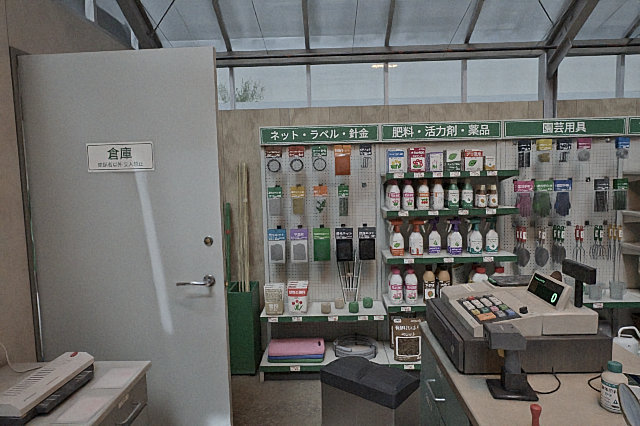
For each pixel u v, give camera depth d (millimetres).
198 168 1731
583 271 1210
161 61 1703
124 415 1449
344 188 2981
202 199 1742
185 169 1736
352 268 3209
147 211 1764
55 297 1831
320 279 3222
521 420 981
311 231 3190
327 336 3261
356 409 1803
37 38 1879
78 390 1428
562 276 3179
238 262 3306
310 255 3207
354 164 3138
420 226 3169
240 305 2934
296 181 3158
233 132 3216
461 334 1235
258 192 3253
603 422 965
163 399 1836
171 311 1797
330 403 1894
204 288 1776
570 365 1189
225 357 1797
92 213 1783
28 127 1770
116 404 1374
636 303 2859
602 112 3144
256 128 3210
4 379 1521
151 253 1780
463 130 3063
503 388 1102
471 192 2849
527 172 3116
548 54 3140
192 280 1777
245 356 2967
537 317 1204
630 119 3031
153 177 1749
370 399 1747
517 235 3083
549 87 3176
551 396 1080
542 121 3046
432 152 2824
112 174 1761
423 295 2947
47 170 1781
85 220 1788
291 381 2892
